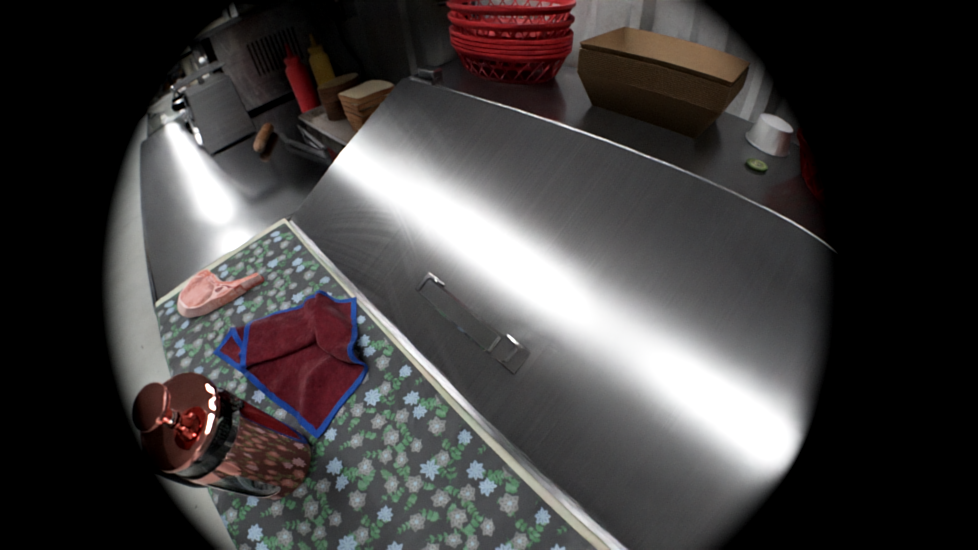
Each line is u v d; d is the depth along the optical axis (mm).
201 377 214
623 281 310
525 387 316
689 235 298
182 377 215
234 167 758
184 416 195
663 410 264
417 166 473
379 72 1085
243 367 381
